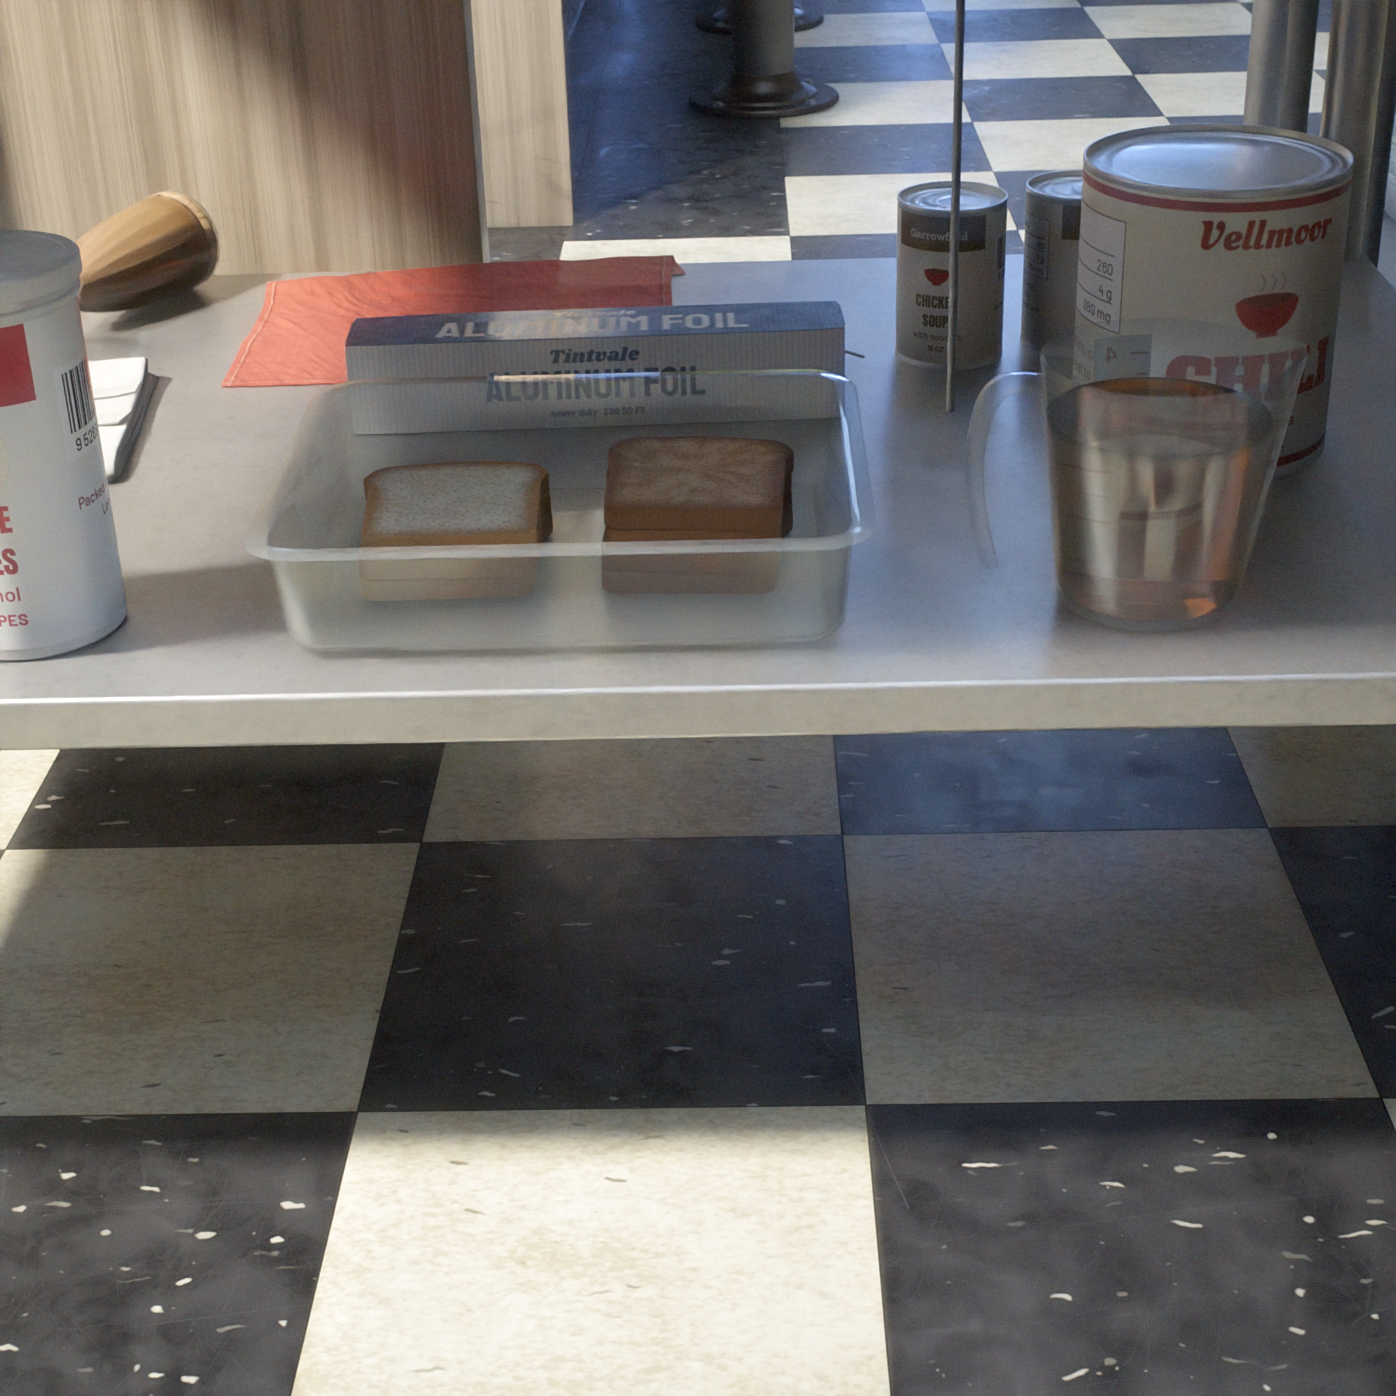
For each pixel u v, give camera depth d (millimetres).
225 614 1191
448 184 1753
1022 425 1405
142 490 1354
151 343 1608
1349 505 1274
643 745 1702
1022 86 3680
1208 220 1238
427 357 1402
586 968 1437
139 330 1636
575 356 1403
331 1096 1326
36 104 1730
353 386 1319
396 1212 1232
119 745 1119
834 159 3288
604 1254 1196
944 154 3293
